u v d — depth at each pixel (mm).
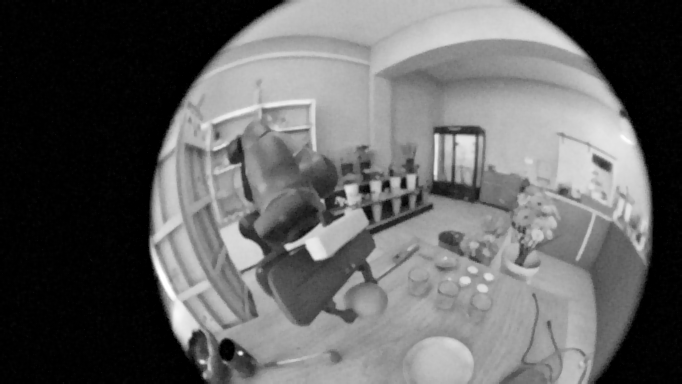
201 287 175
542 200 429
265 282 119
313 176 261
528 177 2987
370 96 2225
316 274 167
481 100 3014
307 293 145
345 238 168
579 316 623
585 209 1055
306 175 253
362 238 268
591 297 701
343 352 264
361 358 255
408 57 1433
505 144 3123
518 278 516
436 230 2494
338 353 259
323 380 185
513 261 665
